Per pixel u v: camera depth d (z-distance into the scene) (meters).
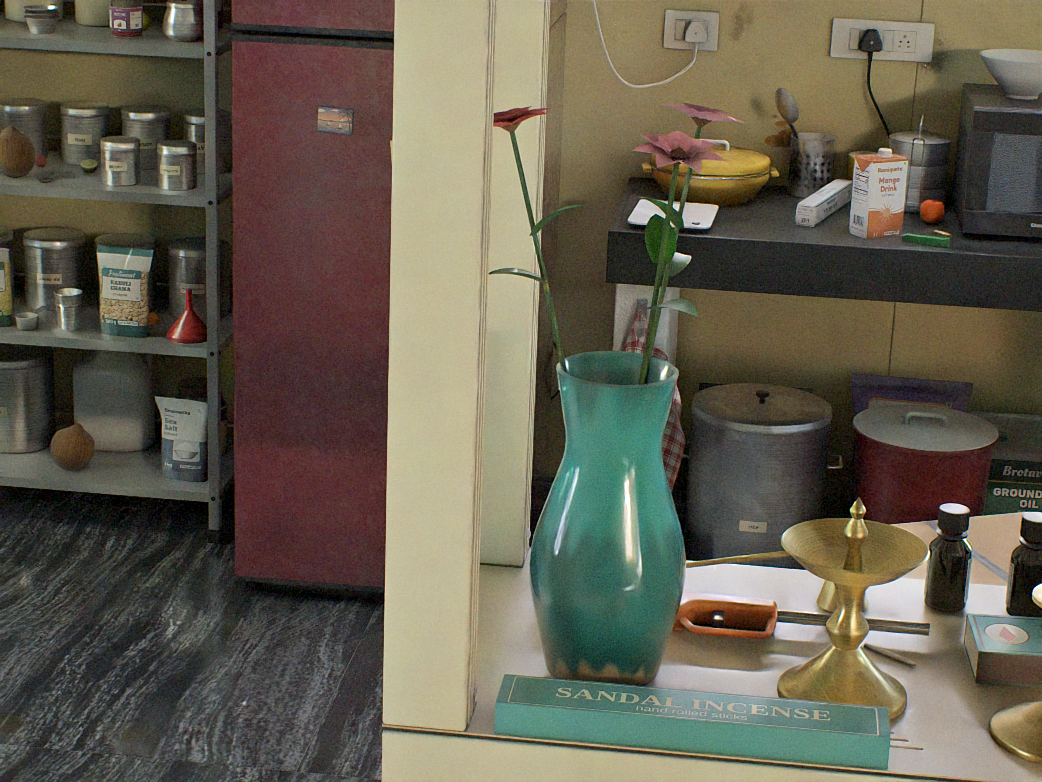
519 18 1.375
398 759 1.254
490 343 1.443
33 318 4.710
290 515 4.407
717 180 4.477
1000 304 4.213
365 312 4.254
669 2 4.666
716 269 4.267
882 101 4.670
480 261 1.162
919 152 4.478
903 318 4.808
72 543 4.740
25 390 4.904
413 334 1.174
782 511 4.456
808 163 4.709
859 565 1.279
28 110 4.771
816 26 4.640
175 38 4.502
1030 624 1.370
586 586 1.262
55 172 4.718
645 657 1.291
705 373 4.907
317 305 4.263
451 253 1.158
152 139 4.755
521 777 1.247
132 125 4.747
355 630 4.341
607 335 4.911
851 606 1.283
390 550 1.215
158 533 4.816
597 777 1.240
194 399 4.911
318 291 4.254
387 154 4.152
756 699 1.254
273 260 4.247
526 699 1.243
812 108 4.694
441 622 1.224
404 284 1.166
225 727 3.906
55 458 4.815
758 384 4.666
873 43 4.597
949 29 4.605
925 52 4.617
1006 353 4.800
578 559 1.262
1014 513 4.260
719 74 4.699
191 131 4.731
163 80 4.869
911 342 4.822
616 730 1.233
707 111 1.269
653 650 1.293
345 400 4.316
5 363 4.871
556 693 1.252
